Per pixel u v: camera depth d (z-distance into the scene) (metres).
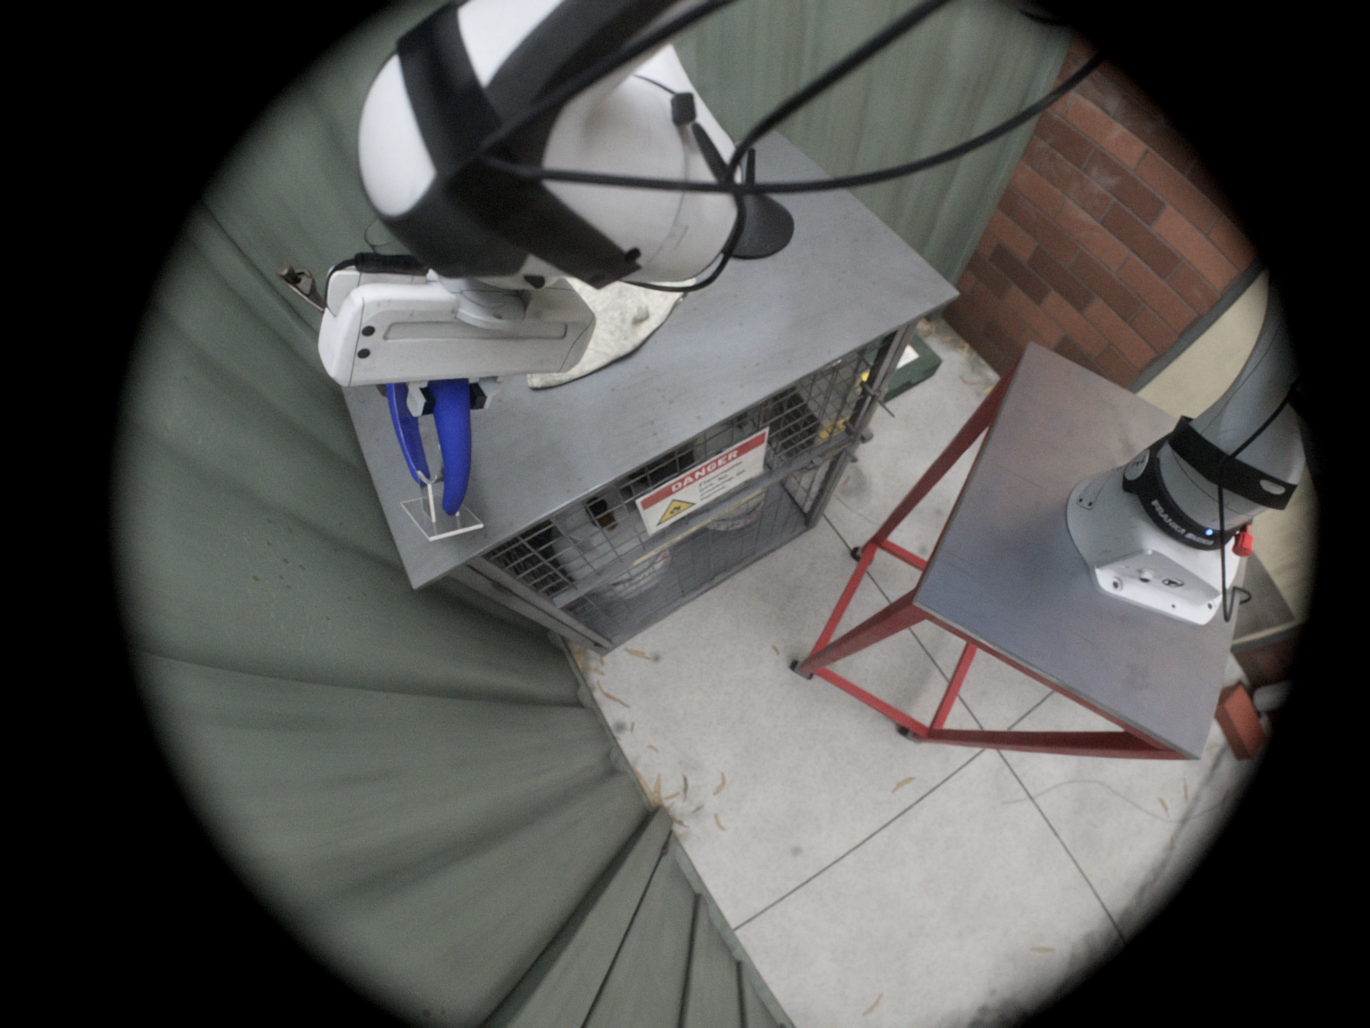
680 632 1.569
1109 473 0.569
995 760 1.416
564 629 1.115
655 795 1.403
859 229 0.775
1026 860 1.311
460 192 0.159
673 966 0.779
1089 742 0.674
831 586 1.615
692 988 0.749
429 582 0.582
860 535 1.676
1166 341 1.274
